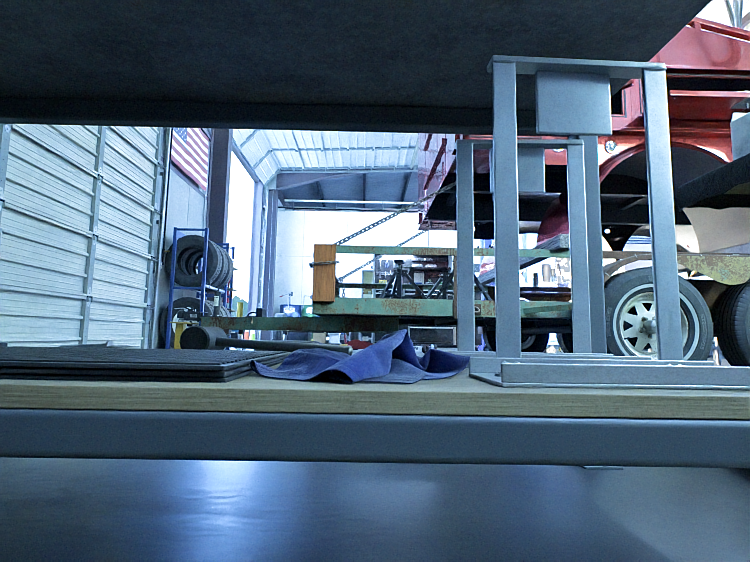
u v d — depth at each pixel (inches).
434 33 32.10
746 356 107.57
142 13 30.61
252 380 17.81
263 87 39.51
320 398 15.21
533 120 42.17
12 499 28.86
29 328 143.68
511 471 36.90
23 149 139.73
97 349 27.25
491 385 17.53
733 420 15.35
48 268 150.21
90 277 172.40
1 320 132.51
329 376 18.28
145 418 14.98
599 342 39.66
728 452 15.12
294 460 14.96
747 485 34.37
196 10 30.23
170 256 238.47
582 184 33.09
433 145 167.96
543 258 131.56
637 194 146.82
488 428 15.10
